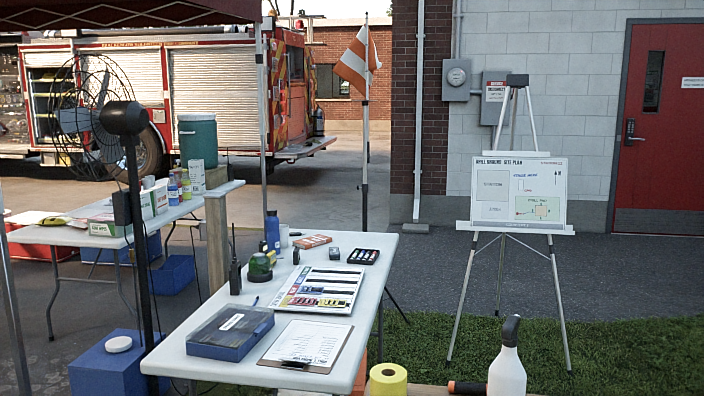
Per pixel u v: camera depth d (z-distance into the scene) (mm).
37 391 2712
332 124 16729
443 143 5585
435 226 5774
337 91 21076
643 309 3651
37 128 8270
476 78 5383
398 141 5666
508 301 3807
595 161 5349
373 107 16381
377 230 5631
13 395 2675
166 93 7628
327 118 16716
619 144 5263
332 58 16280
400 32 5419
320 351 1642
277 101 7605
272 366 1561
